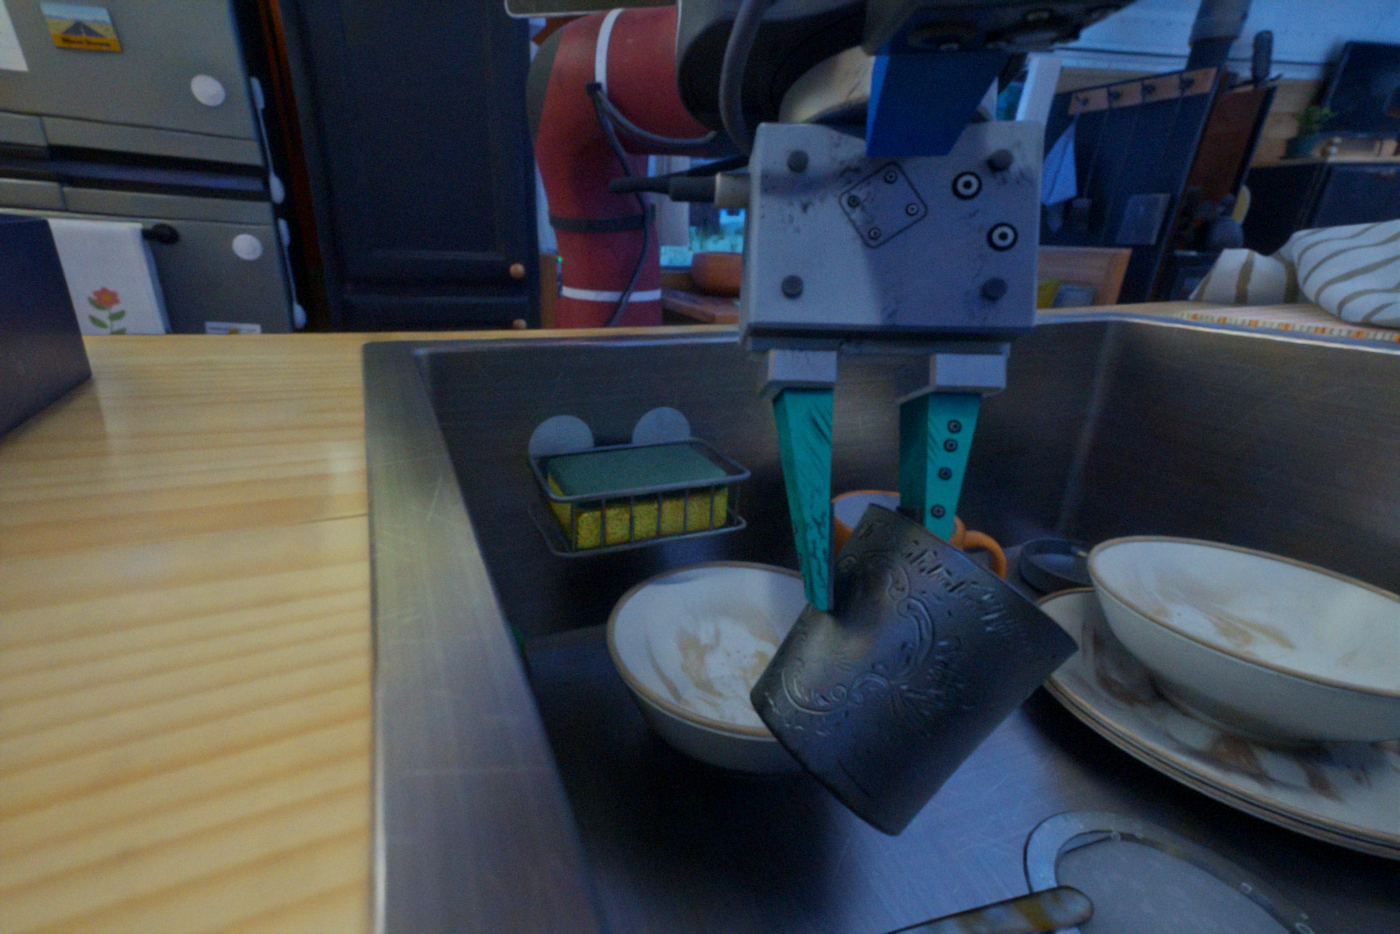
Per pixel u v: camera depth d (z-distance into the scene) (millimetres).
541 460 417
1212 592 467
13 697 119
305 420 258
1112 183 2429
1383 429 455
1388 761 395
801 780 365
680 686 405
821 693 206
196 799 99
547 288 1602
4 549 164
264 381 308
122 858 91
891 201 206
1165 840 349
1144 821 357
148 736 110
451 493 192
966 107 184
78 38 1075
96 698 118
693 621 430
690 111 246
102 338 375
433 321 1483
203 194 1209
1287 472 496
